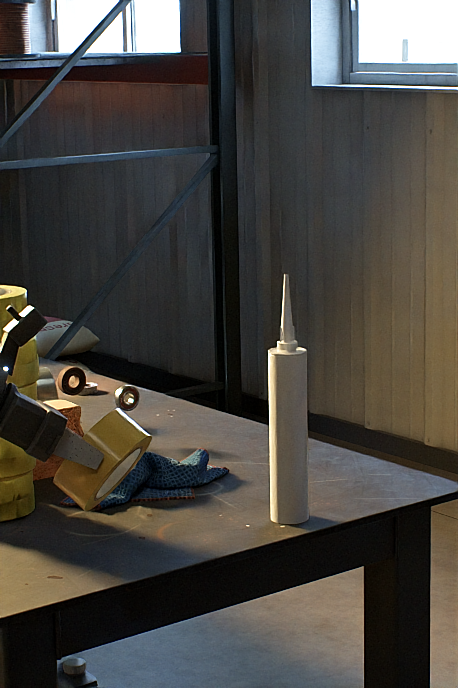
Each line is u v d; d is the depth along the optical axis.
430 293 5.180
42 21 7.124
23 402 1.709
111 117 6.598
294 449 1.974
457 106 4.986
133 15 6.665
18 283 7.444
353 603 4.053
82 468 1.766
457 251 5.078
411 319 5.296
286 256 5.791
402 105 5.190
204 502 2.092
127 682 3.593
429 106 5.064
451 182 5.058
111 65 6.218
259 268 5.901
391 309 5.371
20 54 5.405
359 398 5.571
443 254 5.133
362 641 3.803
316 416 5.744
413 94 5.142
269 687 3.549
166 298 6.427
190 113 6.148
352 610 4.005
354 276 5.502
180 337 6.418
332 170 5.517
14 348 1.730
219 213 5.818
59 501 2.110
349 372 5.595
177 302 6.394
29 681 1.779
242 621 3.946
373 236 5.373
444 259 5.133
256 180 5.841
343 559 2.060
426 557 2.159
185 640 3.832
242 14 5.800
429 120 5.073
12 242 7.433
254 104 5.788
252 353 6.041
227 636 3.851
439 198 5.101
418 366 5.303
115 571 1.833
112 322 6.821
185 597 1.903
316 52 5.497
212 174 5.758
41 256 7.235
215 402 6.244
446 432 5.238
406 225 5.254
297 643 3.799
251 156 5.876
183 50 6.100
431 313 5.190
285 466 1.978
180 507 2.073
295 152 5.664
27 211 7.281
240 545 1.916
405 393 5.374
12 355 1.730
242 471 2.234
